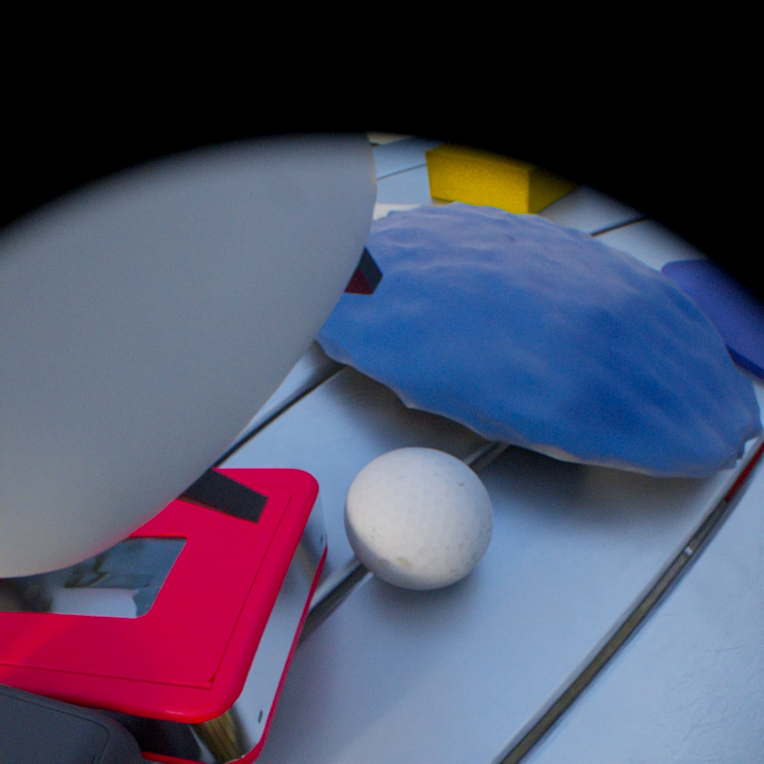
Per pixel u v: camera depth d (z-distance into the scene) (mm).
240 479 153
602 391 133
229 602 130
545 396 138
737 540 158
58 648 130
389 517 138
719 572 158
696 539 849
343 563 180
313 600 181
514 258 139
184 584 135
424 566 145
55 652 130
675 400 129
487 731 166
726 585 158
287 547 137
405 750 169
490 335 136
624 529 166
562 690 165
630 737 159
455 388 146
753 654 153
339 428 187
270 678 140
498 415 146
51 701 115
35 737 110
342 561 180
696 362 132
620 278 139
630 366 131
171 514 149
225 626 127
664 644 160
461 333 140
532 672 166
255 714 133
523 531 171
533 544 170
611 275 138
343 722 173
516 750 864
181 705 119
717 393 133
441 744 168
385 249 149
